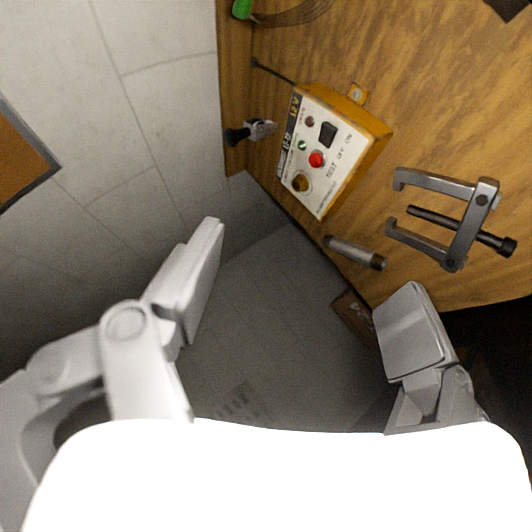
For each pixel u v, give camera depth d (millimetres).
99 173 309
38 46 98
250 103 363
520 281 139
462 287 217
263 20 140
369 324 823
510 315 570
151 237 583
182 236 699
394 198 250
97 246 447
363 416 938
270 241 1327
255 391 988
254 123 334
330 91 208
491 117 98
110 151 291
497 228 144
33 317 421
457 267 197
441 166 169
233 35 219
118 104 234
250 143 464
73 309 550
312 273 1273
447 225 187
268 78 282
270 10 178
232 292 1179
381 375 1066
